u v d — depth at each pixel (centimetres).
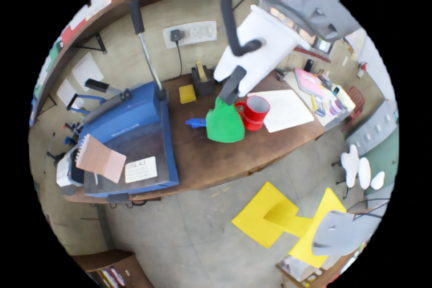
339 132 124.5
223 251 70.7
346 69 69.0
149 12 20.5
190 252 70.1
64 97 21.9
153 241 73.2
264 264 56.9
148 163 24.5
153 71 24.5
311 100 51.0
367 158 62.0
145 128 29.5
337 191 81.0
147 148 26.4
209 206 94.0
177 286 40.8
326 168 99.9
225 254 68.8
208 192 100.4
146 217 86.2
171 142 34.7
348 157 72.4
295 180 99.3
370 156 54.1
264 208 88.6
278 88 49.7
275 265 53.1
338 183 82.1
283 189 96.5
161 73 51.8
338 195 77.7
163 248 70.2
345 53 41.7
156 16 23.8
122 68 38.2
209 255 68.7
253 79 9.9
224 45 47.7
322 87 61.5
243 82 10.8
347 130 125.7
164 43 37.8
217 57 53.8
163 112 34.0
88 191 19.1
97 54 22.9
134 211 87.9
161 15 24.3
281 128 38.0
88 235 31.4
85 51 16.0
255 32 5.9
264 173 106.4
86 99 37.0
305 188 93.3
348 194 71.9
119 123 25.6
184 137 37.7
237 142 36.1
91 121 23.0
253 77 9.7
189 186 30.1
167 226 83.4
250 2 24.3
